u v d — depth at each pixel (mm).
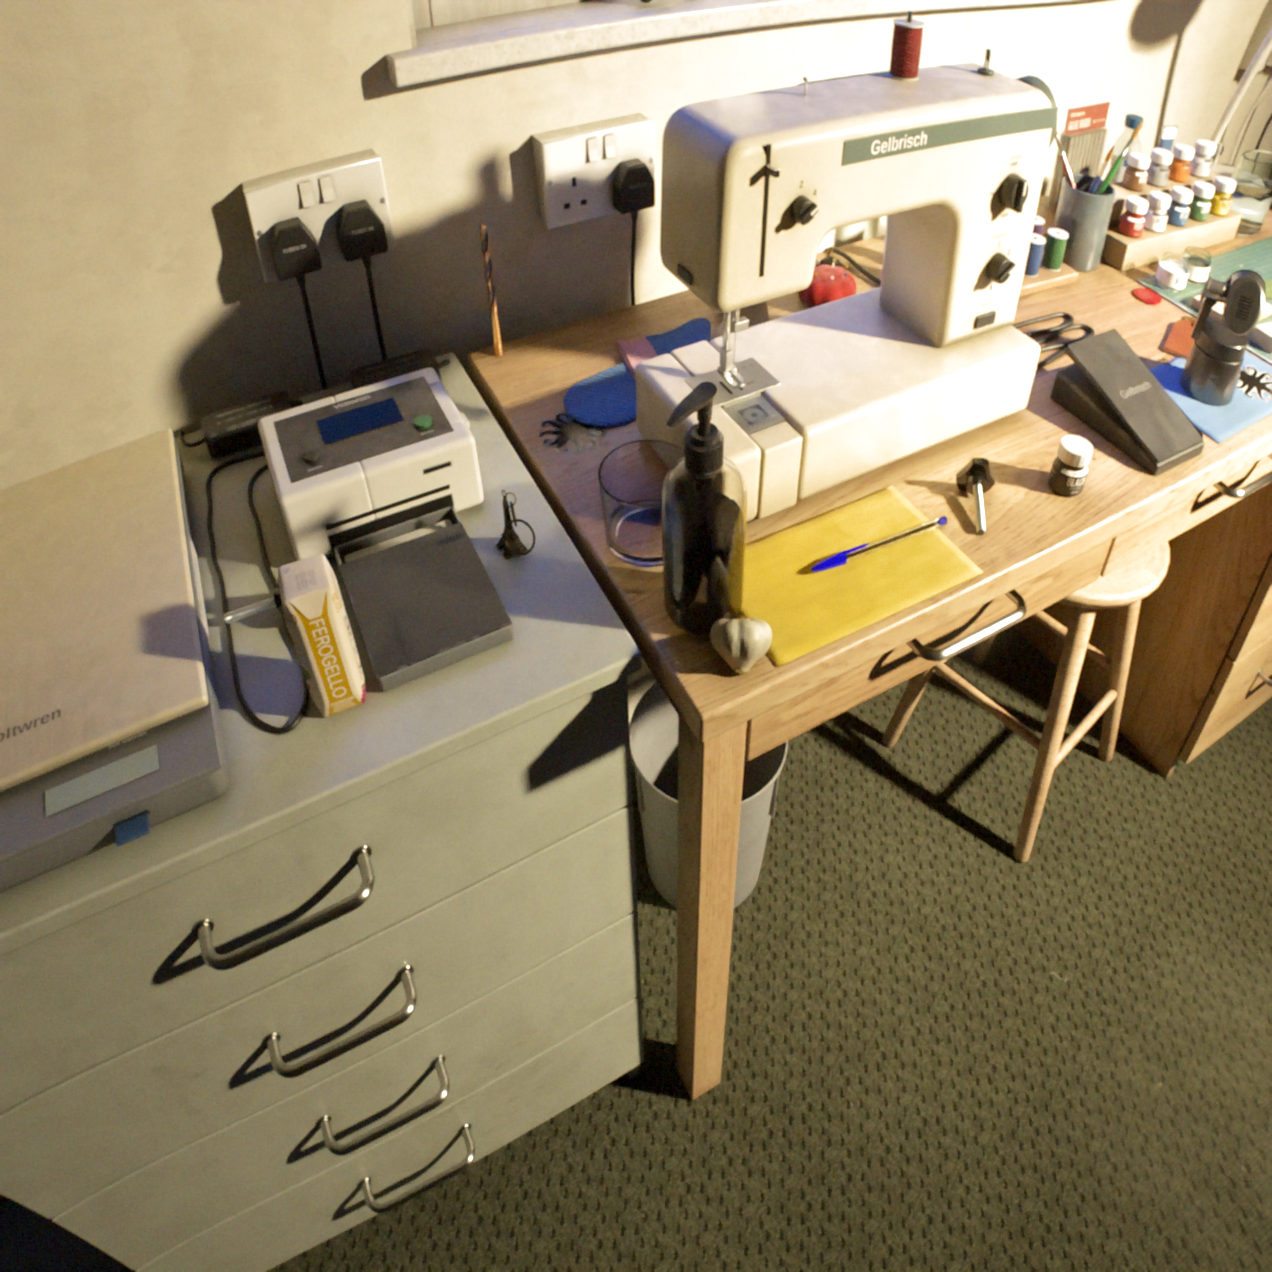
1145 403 890
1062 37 1278
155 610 679
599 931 932
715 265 693
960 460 878
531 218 1043
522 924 851
